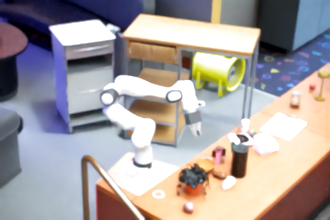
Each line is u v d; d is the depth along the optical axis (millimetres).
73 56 5290
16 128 4852
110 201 3811
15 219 4625
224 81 6205
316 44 7580
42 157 5330
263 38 7345
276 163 4071
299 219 4959
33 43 7301
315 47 7501
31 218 4641
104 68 5470
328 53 7363
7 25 6416
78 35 5376
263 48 7430
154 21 5411
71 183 5026
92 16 6949
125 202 3624
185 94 3889
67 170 5178
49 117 5905
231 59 6209
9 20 7403
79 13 7018
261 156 4136
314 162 4095
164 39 5083
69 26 5541
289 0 6946
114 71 5789
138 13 6207
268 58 7191
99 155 5382
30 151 5403
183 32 5220
